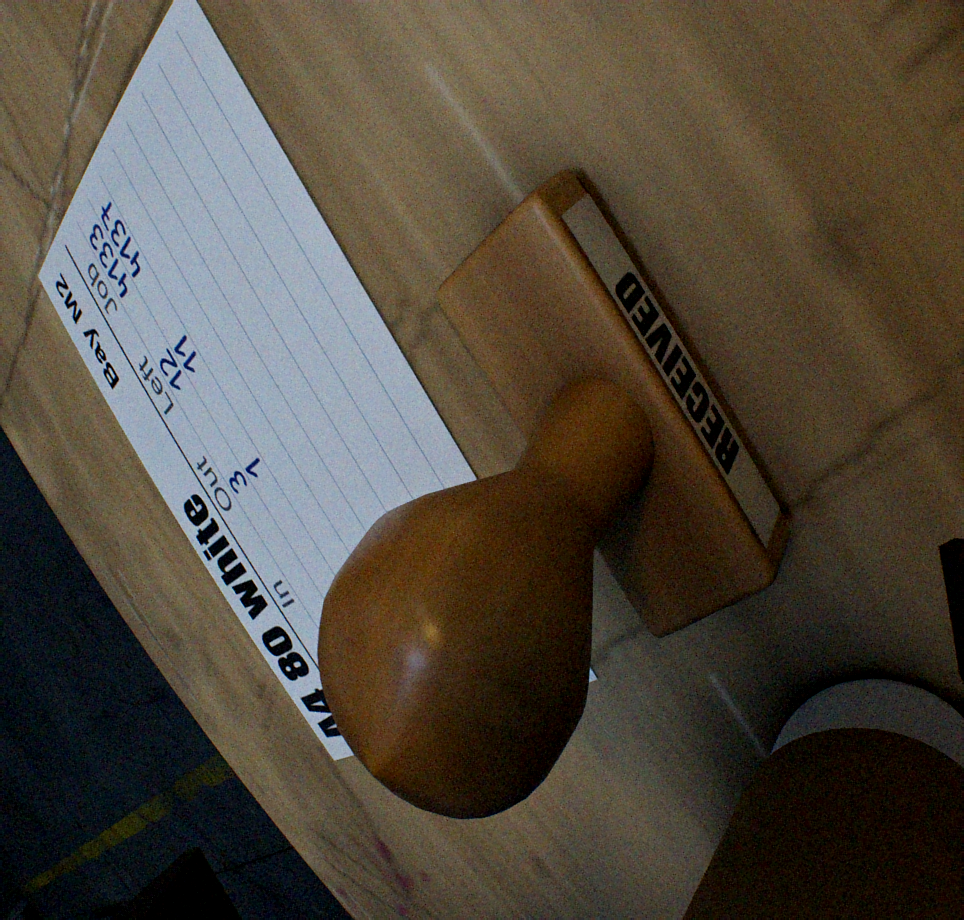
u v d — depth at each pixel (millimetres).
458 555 86
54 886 4573
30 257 219
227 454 206
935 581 131
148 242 189
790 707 156
